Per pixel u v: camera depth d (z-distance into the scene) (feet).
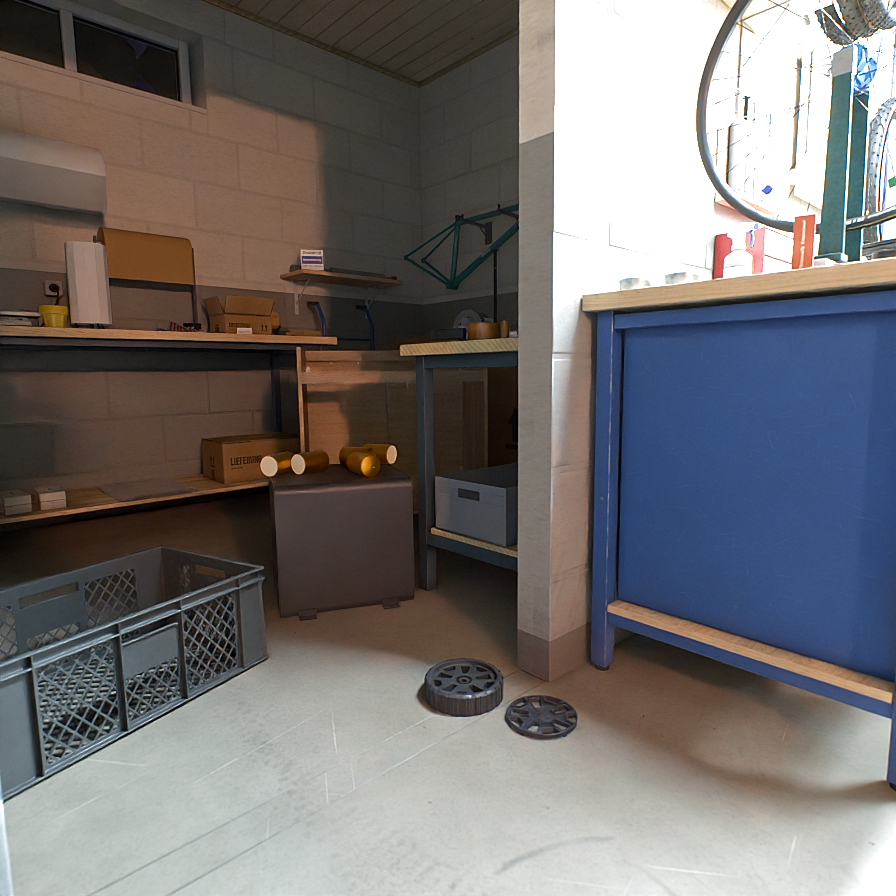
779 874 2.804
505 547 5.594
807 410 3.598
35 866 2.897
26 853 2.977
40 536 8.875
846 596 3.542
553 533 4.419
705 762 3.608
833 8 6.698
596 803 3.276
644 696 4.344
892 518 3.340
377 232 13.279
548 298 4.214
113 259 9.328
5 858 2.255
